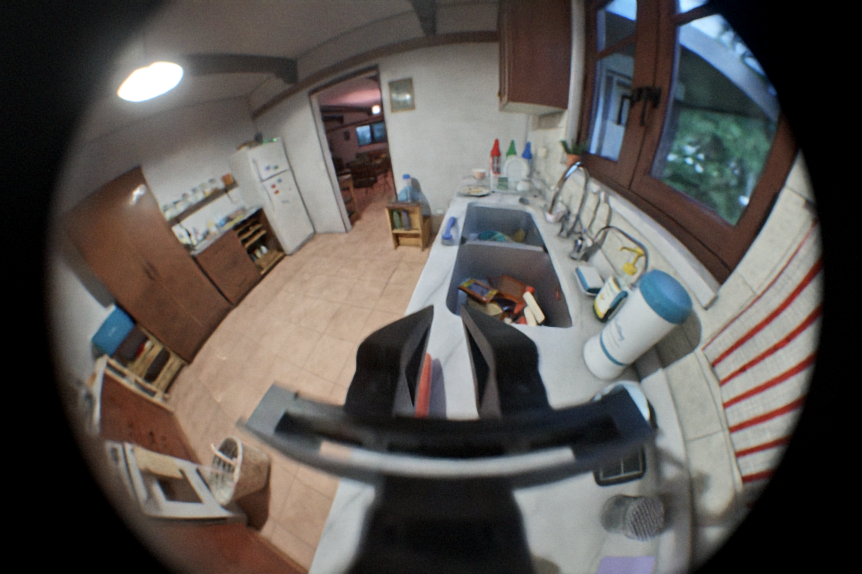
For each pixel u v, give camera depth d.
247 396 1.025
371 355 0.070
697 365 0.137
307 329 1.535
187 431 0.647
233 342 1.407
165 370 0.844
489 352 0.072
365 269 2.115
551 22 0.340
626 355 0.236
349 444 0.062
